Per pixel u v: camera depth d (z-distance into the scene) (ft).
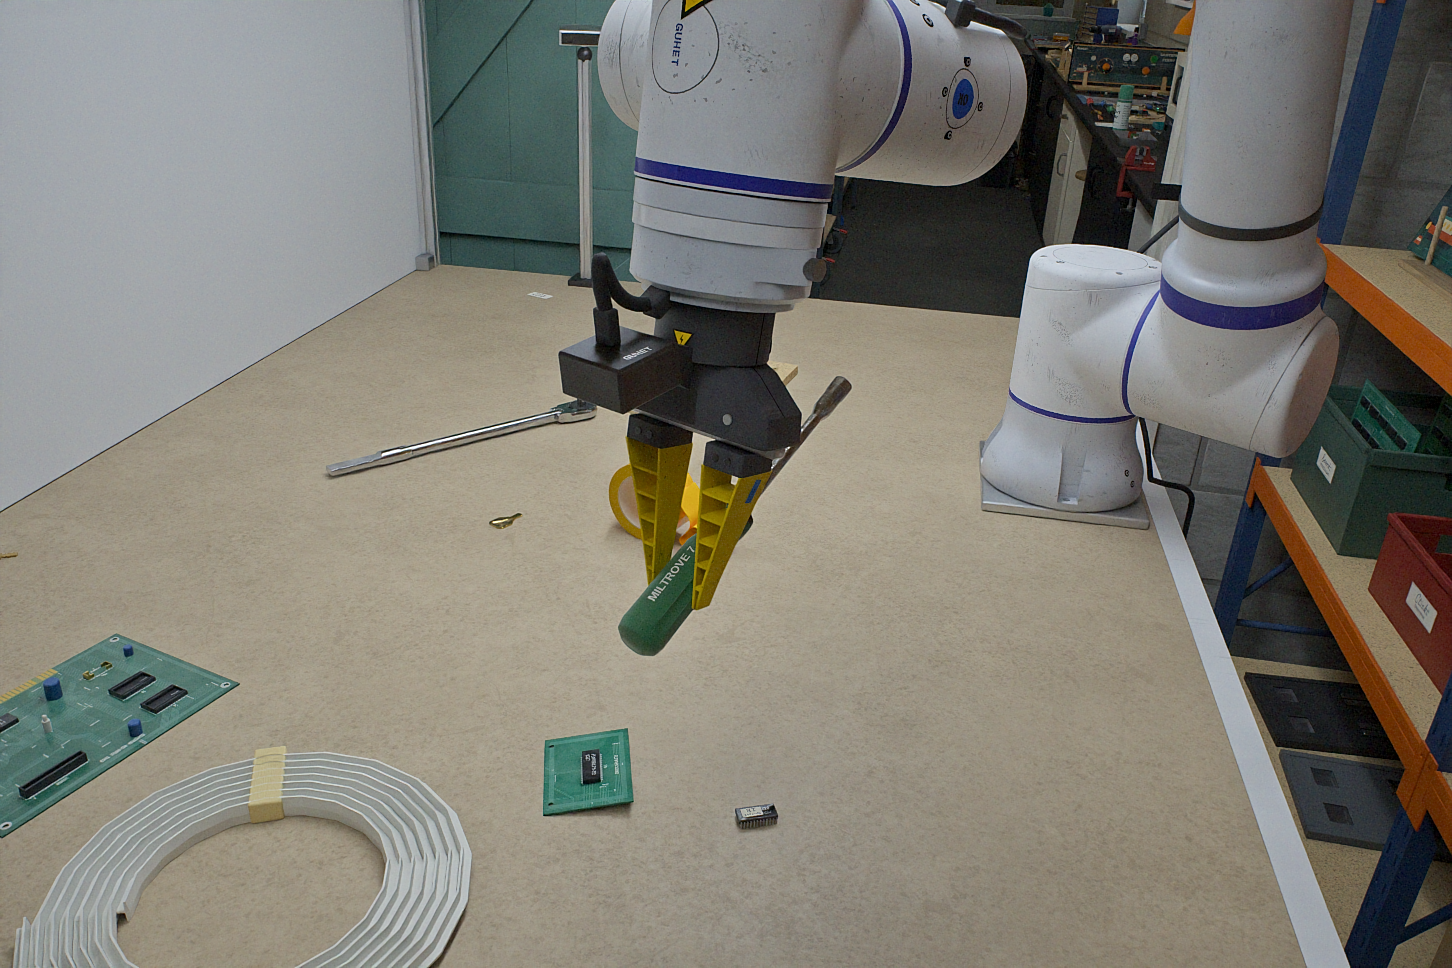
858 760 3.090
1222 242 3.622
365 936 2.412
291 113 5.732
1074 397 4.320
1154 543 4.327
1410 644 5.459
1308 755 6.966
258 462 4.633
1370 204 7.106
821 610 3.784
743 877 2.682
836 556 4.126
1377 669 5.302
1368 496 6.159
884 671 3.478
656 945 2.488
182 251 5.013
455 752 3.047
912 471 4.833
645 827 2.820
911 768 3.069
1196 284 3.741
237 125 5.299
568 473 4.666
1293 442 3.979
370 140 6.571
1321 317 3.832
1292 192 3.465
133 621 3.545
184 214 4.996
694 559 2.068
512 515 4.307
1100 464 4.407
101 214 4.489
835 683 3.410
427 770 2.976
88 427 4.559
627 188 7.819
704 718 3.229
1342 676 7.874
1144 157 11.305
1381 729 7.222
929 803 2.945
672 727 3.185
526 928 2.515
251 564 3.893
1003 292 18.178
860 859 2.752
